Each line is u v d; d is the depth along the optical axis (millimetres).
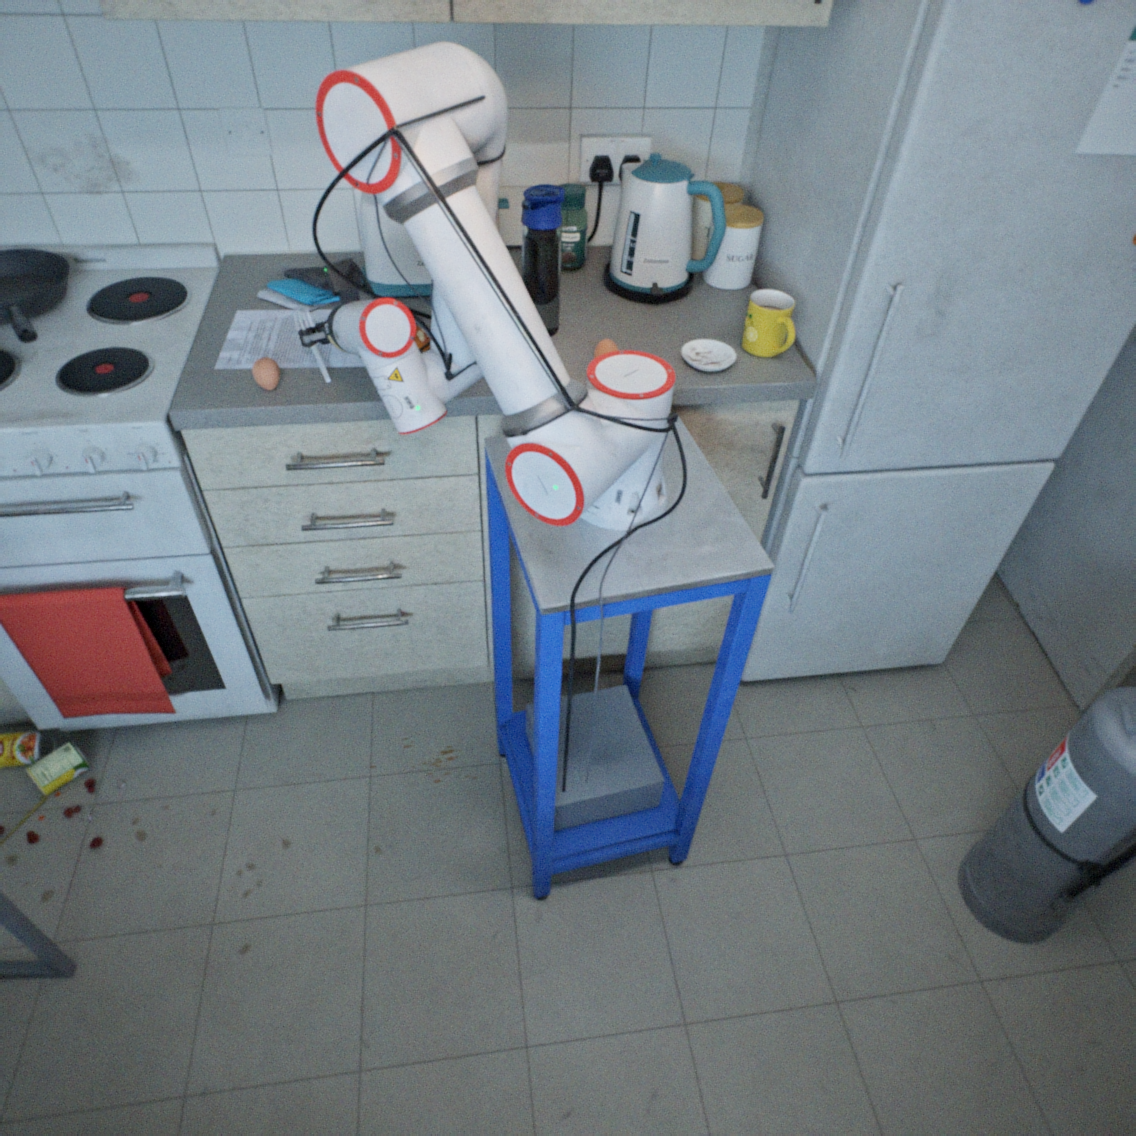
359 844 1774
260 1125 1407
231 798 1840
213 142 1600
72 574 1533
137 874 1710
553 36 1554
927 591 1915
